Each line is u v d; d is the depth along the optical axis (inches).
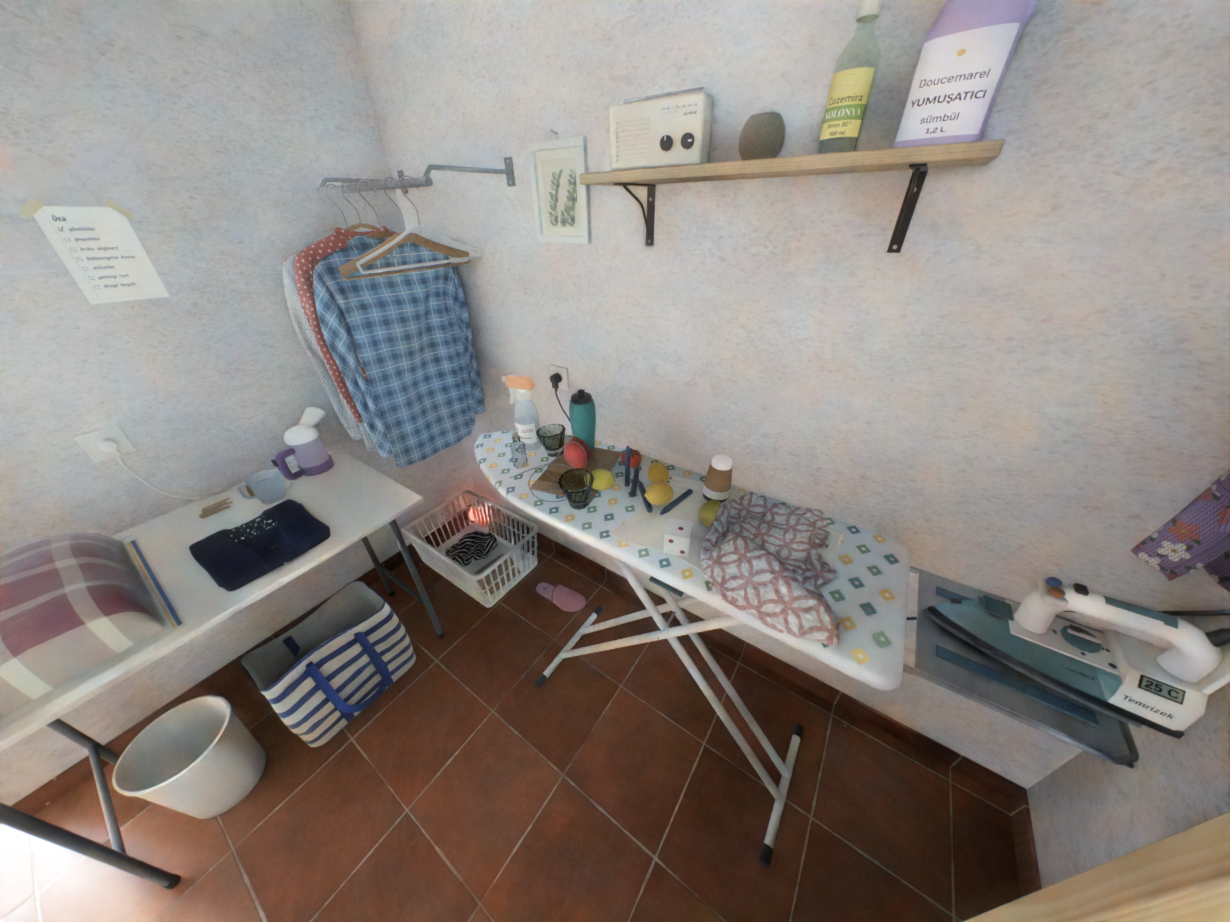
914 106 23.17
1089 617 33.23
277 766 49.81
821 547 30.83
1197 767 28.60
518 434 44.14
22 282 35.75
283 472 49.92
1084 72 21.77
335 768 49.49
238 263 46.83
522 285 52.46
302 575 63.44
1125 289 24.36
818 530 32.92
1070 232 24.56
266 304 50.01
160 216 41.05
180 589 37.36
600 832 43.86
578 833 43.83
